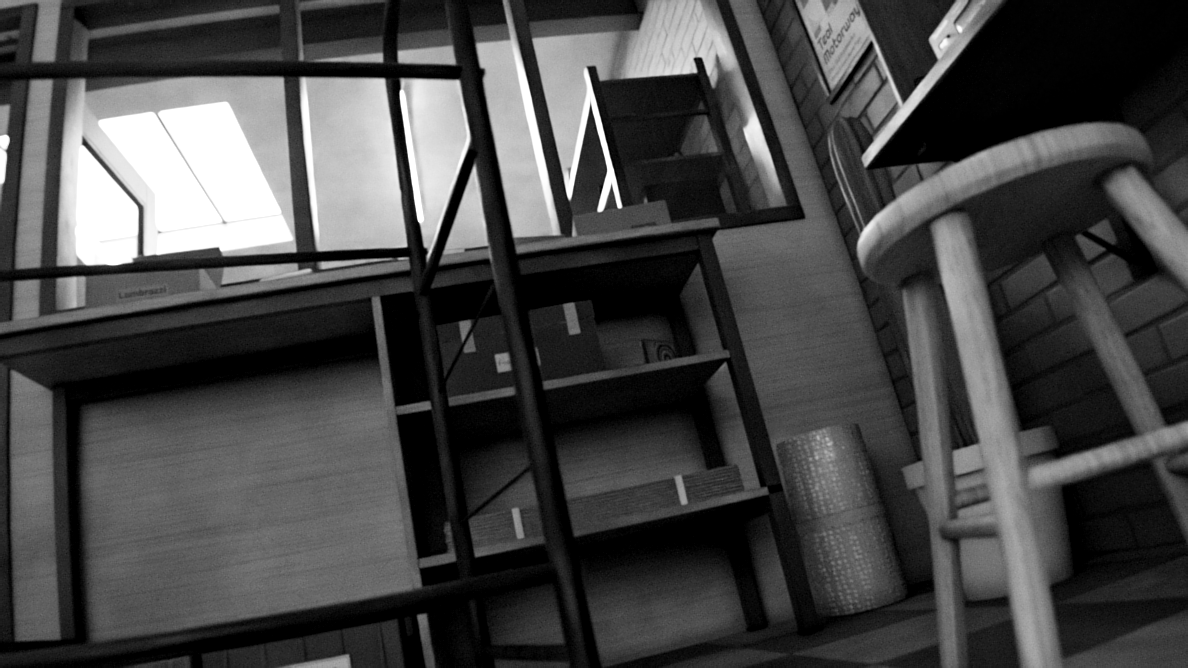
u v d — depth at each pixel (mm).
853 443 1717
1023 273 1550
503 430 1843
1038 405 1562
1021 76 1122
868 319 2163
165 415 1803
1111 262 1321
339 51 3466
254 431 1823
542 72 4273
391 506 1811
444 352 1610
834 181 2243
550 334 1648
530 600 1784
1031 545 533
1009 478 556
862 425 2051
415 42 3532
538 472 761
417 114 4376
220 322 1530
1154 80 1164
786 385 2059
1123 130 620
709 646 1685
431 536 1801
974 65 1067
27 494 1689
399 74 883
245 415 1832
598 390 1673
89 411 1777
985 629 1016
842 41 2053
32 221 1914
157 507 1729
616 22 3712
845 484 1673
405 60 3922
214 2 2293
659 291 2049
